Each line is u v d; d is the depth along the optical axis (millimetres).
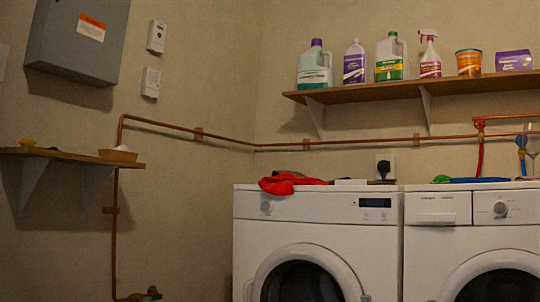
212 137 2060
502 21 2066
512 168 1925
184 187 1908
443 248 1318
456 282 1237
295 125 2389
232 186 2246
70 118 1367
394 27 2278
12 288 1070
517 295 1553
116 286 1474
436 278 1307
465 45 2116
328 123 2316
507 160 1940
